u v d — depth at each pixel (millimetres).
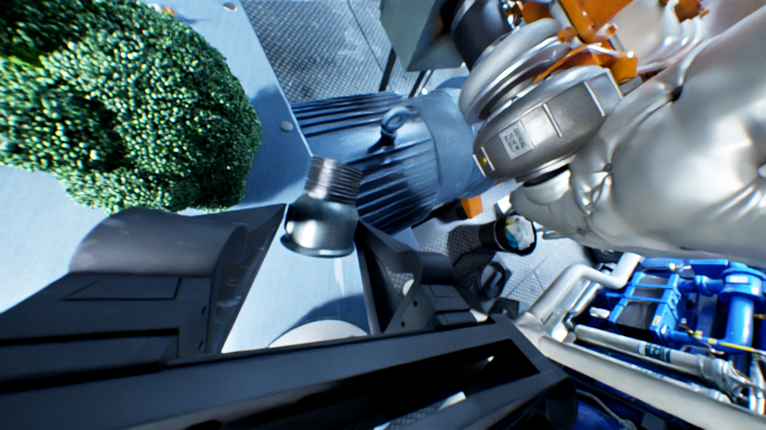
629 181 292
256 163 189
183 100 96
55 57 74
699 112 228
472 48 478
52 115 71
